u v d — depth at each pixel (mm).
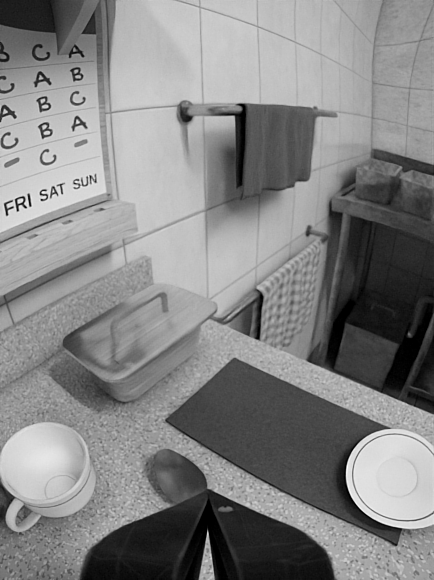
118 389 368
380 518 229
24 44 271
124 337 395
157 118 484
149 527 76
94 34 325
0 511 229
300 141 689
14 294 400
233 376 419
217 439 341
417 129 1316
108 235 419
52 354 457
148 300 402
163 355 393
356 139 1298
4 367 397
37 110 321
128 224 439
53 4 272
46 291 438
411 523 220
